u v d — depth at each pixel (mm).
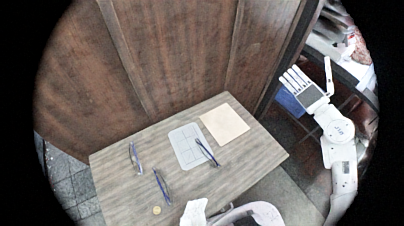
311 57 1054
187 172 541
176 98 647
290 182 1308
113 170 533
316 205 1177
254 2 498
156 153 580
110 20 311
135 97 521
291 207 1182
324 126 416
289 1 582
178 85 597
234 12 488
